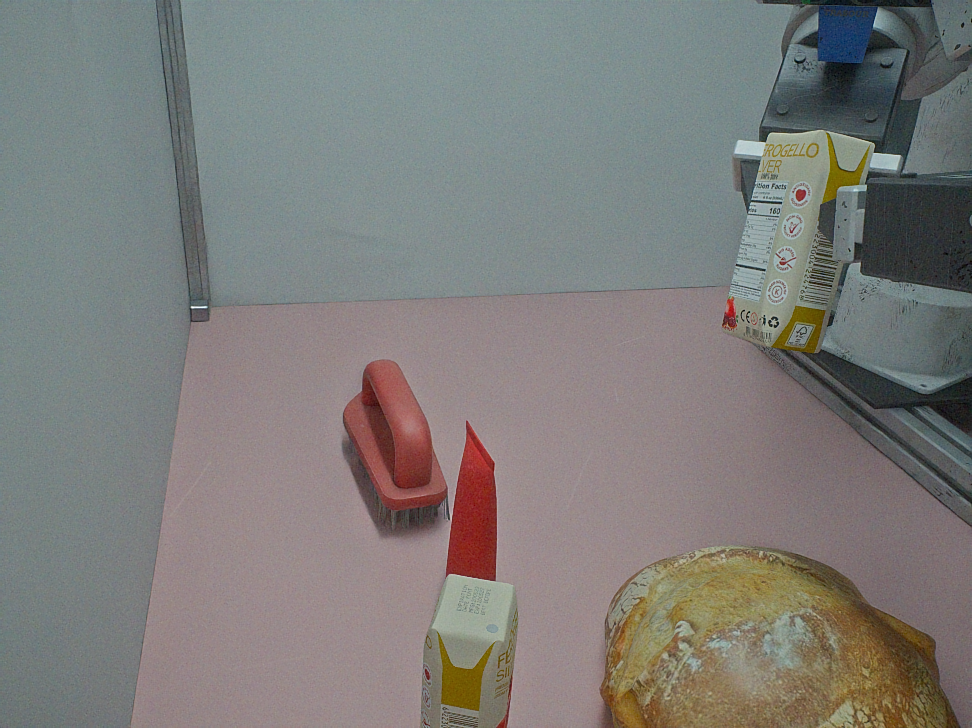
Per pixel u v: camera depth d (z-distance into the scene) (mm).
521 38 881
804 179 400
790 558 465
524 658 508
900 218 330
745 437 752
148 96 674
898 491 691
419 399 777
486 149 926
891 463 729
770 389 837
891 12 456
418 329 912
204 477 650
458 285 993
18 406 287
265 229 907
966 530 650
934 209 315
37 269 321
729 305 437
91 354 404
